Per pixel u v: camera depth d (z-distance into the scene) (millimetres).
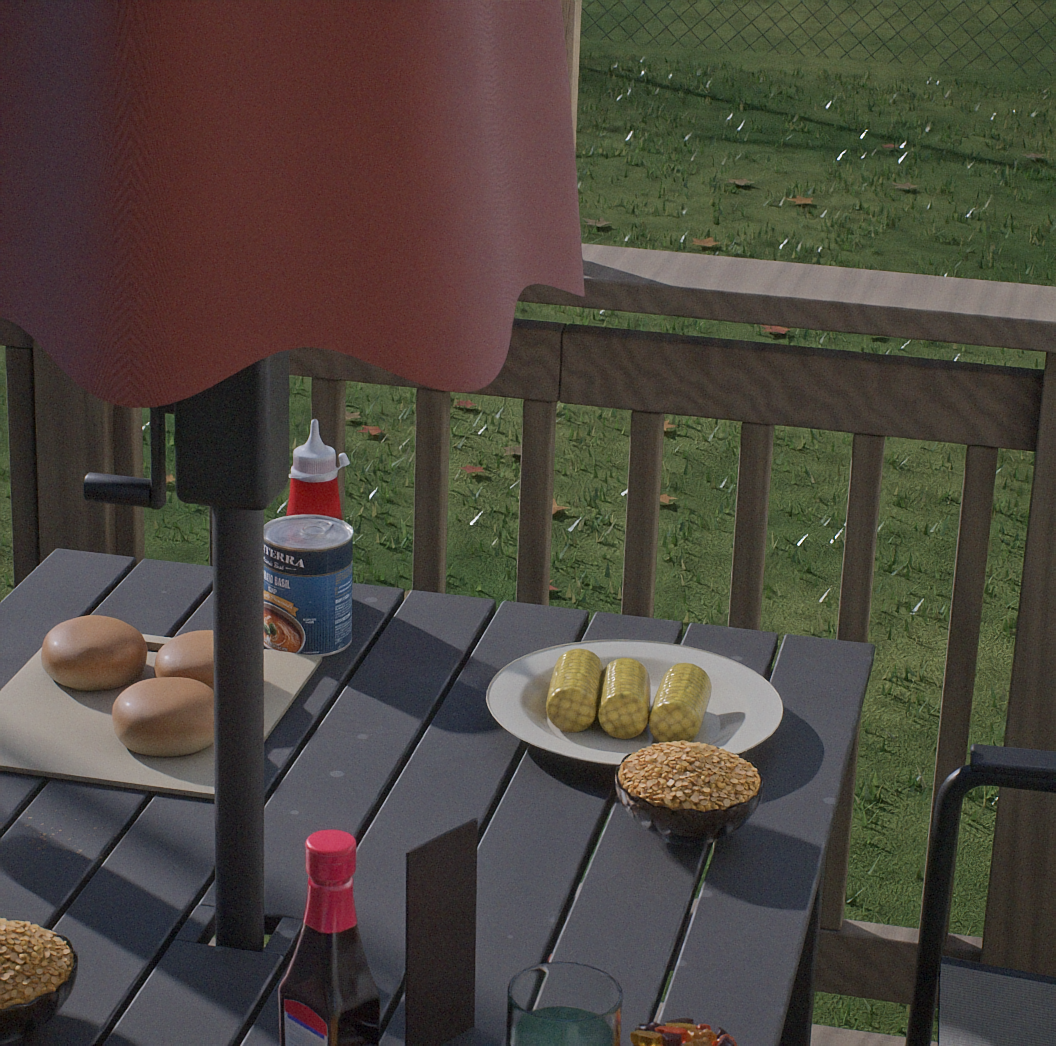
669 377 3043
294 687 2524
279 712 2475
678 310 2960
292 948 2114
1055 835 3108
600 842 2279
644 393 3056
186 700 2385
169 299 1720
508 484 5463
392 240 1746
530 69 1874
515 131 1862
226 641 2018
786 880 2228
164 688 2401
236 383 1928
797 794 2373
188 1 1665
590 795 2358
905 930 3251
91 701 2482
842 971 3258
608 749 2433
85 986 2039
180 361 1732
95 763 2366
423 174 1745
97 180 1707
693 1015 2029
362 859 2237
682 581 5075
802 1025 2748
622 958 2103
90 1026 1988
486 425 5843
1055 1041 2573
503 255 1832
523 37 1861
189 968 2068
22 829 2266
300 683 2535
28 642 2618
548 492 3129
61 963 1958
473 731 2468
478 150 1780
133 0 1662
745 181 7898
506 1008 2030
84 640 2497
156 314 1723
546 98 1897
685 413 3054
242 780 2059
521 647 2646
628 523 3117
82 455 3209
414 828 2290
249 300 1732
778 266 3038
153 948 2094
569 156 1941
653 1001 2047
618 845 2274
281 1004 1896
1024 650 3038
